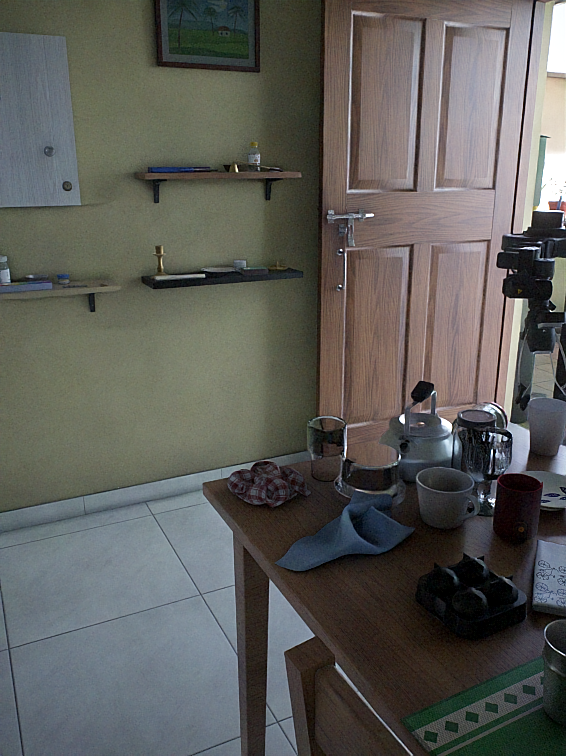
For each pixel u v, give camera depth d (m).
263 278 2.642
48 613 2.148
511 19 2.857
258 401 2.980
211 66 2.484
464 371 3.291
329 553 1.056
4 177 2.147
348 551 1.071
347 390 3.016
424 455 1.332
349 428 3.070
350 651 0.879
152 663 1.931
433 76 2.767
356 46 2.592
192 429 2.874
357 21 2.566
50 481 2.661
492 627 0.909
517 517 1.109
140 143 2.464
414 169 2.859
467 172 2.976
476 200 3.036
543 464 1.427
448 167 2.925
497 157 3.025
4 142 2.120
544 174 7.729
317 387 2.955
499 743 0.735
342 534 1.082
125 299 2.595
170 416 2.813
